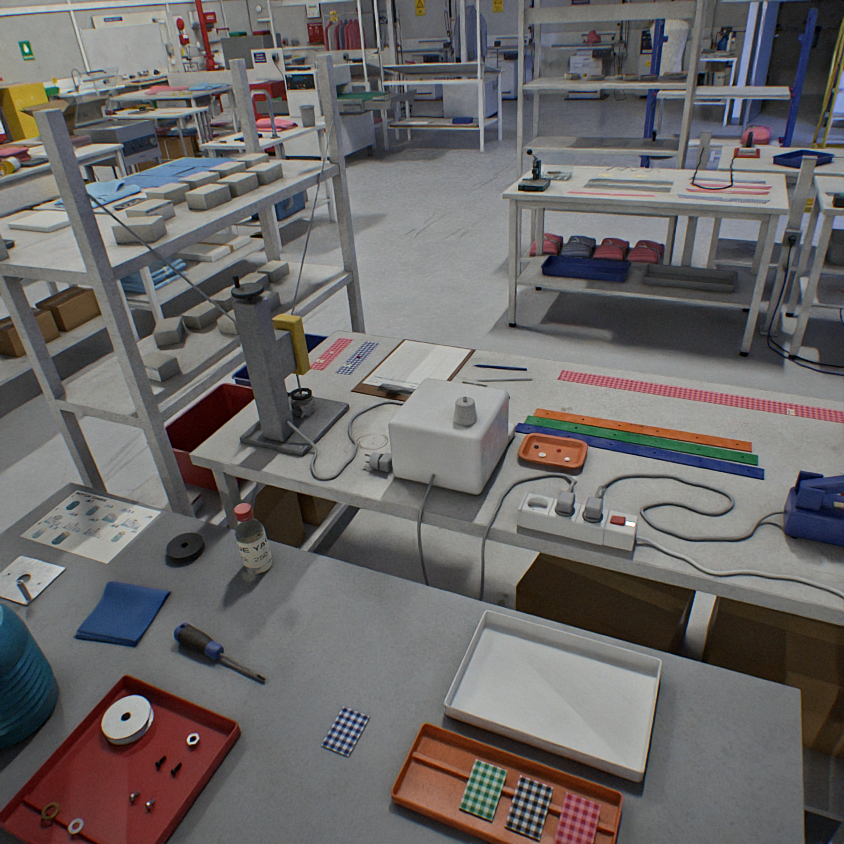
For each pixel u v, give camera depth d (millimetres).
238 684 1078
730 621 1502
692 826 848
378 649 1120
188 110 6857
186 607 1225
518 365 1785
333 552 2118
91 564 1337
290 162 2069
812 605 1054
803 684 1383
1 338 3490
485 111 10252
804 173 3185
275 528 2098
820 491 1117
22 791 920
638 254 4209
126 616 1208
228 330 1834
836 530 1129
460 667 1045
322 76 1874
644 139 4091
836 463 1348
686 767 915
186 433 2012
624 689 1022
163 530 1413
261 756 970
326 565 1296
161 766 961
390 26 10216
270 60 8611
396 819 882
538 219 4130
